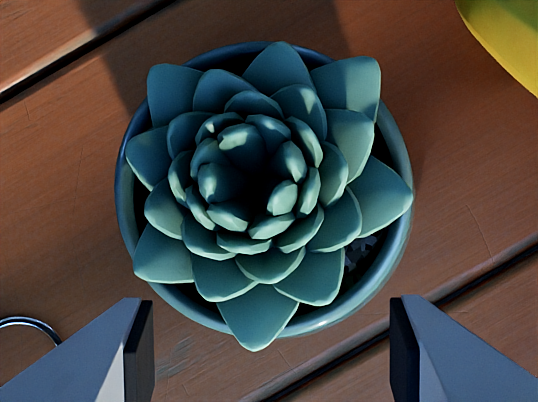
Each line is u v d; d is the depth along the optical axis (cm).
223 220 35.8
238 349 45.4
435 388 19.7
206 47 46.4
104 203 46.3
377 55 45.8
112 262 46.1
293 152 35.8
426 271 45.0
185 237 37.0
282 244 37.0
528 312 44.5
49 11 47.1
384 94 45.6
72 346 21.3
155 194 37.8
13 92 47.6
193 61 39.7
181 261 38.3
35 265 46.4
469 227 44.9
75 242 46.3
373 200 37.9
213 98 38.1
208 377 45.4
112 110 46.6
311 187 36.0
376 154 40.5
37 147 46.7
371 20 45.9
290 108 37.7
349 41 45.9
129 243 39.4
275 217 35.9
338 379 45.0
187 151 37.5
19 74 47.1
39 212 46.5
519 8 37.2
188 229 37.2
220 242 36.8
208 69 39.8
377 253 40.3
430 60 45.6
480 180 45.0
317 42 46.0
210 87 37.9
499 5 37.6
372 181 38.0
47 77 47.1
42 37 47.1
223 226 36.2
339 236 37.2
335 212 37.5
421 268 45.0
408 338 22.2
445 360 20.2
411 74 45.6
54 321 46.2
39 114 46.8
